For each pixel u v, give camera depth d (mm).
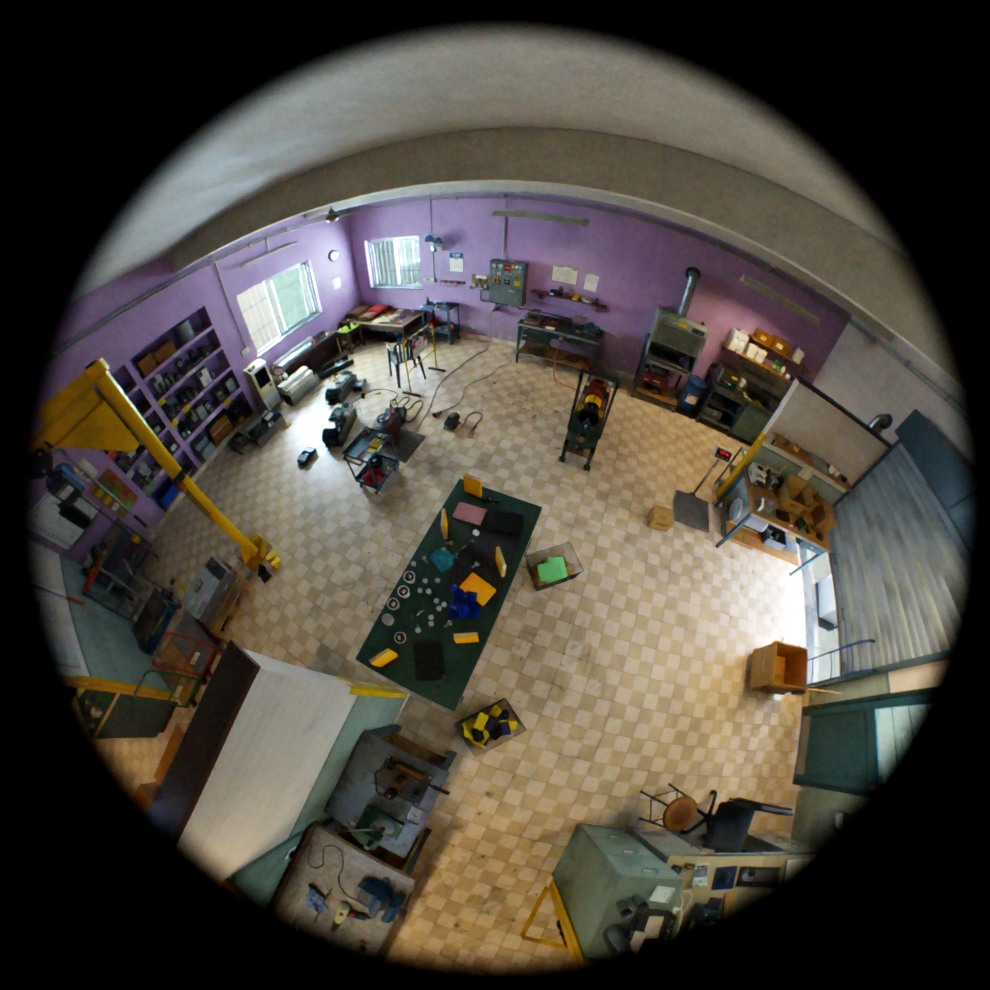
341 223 4136
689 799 1373
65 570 1330
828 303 2344
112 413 1021
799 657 2090
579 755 2061
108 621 1542
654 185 774
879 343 1759
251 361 4007
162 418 2683
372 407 4552
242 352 3709
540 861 1405
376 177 1050
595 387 3879
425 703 2323
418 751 1828
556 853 1452
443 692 1746
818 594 2816
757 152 364
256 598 2706
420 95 389
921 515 1178
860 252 478
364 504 3508
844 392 2555
